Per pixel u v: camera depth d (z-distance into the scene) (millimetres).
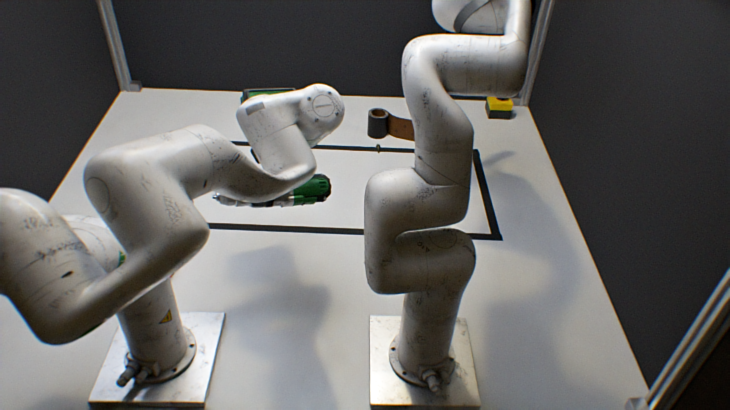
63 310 550
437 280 867
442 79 800
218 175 684
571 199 1466
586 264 1314
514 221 1416
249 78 1803
